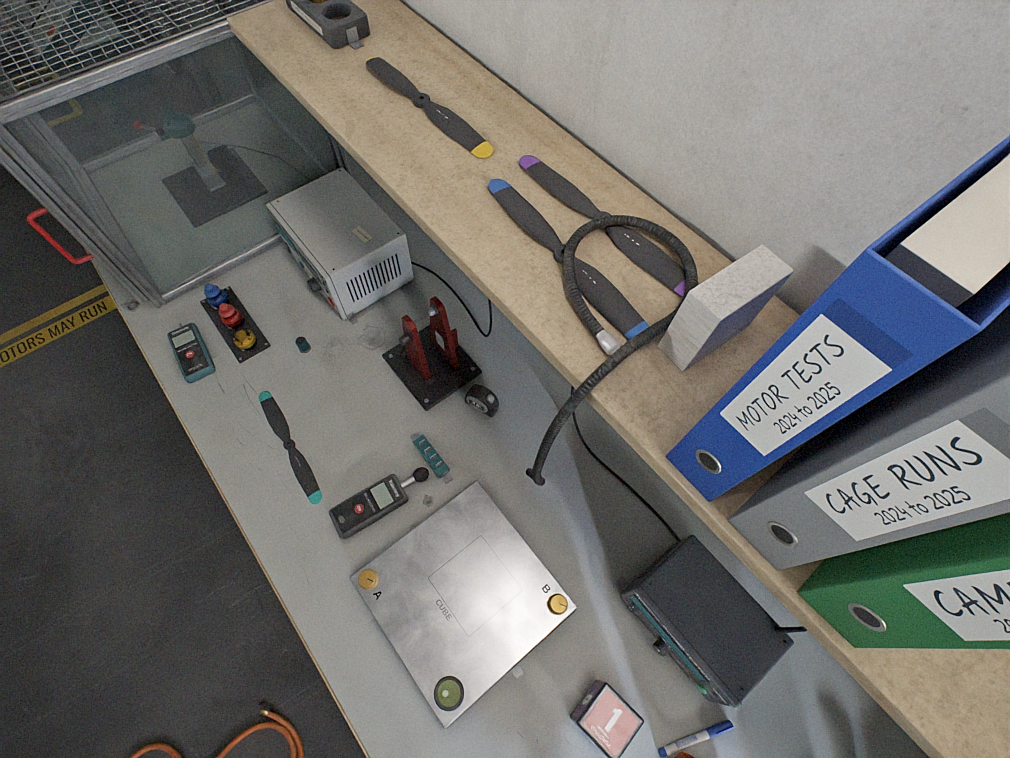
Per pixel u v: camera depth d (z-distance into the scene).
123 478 1.976
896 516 0.315
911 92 0.402
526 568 0.942
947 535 0.332
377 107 0.749
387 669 0.921
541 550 1.016
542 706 0.896
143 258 1.348
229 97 2.567
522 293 0.598
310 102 0.754
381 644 0.939
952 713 0.410
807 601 0.445
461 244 0.631
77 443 2.040
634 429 0.521
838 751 0.869
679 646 0.848
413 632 0.892
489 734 0.877
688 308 0.490
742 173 0.556
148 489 1.957
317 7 0.813
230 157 1.471
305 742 1.596
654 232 0.625
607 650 0.936
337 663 0.925
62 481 1.969
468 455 1.105
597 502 1.060
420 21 0.850
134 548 1.858
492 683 0.858
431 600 0.916
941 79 0.383
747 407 0.368
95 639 1.723
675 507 1.056
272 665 1.691
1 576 1.813
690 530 1.035
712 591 0.871
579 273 0.602
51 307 2.337
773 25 0.453
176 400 1.161
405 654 0.876
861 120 0.439
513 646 0.884
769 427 0.361
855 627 0.412
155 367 1.200
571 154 0.706
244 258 1.337
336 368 1.201
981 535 0.303
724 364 0.556
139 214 1.419
